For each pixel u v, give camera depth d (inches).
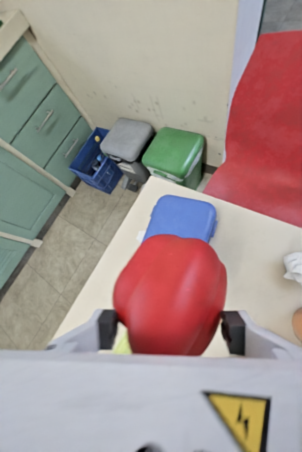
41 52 40.28
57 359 2.83
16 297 56.32
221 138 36.76
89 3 26.87
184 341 3.71
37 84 41.43
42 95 43.07
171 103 35.41
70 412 2.09
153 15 24.07
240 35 22.62
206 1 20.30
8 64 36.28
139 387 2.34
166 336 3.63
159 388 2.31
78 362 2.74
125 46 29.91
